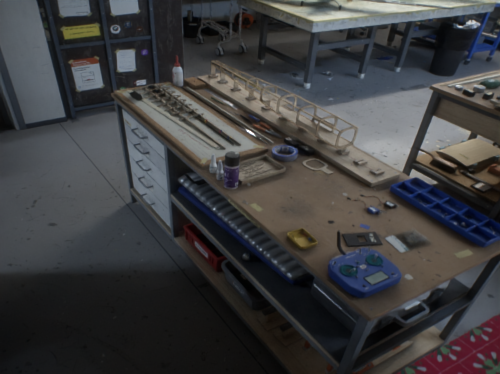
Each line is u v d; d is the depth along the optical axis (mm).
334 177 1787
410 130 3936
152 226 2699
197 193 2048
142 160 2432
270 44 5838
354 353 1369
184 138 1963
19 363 1912
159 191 2387
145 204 2666
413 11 4398
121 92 2345
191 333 2078
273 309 1921
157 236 2626
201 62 5147
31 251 2476
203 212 2095
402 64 5119
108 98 3884
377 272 1301
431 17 4577
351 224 1543
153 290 2283
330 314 1630
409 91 4696
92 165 3232
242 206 1600
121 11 3485
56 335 2036
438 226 1556
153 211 2614
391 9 4398
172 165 2106
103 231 2641
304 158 1900
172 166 2110
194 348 2012
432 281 1335
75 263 2415
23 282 2288
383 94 4596
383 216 1589
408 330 1614
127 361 1943
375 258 1335
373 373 1807
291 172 1803
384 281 1273
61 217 2731
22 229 2624
